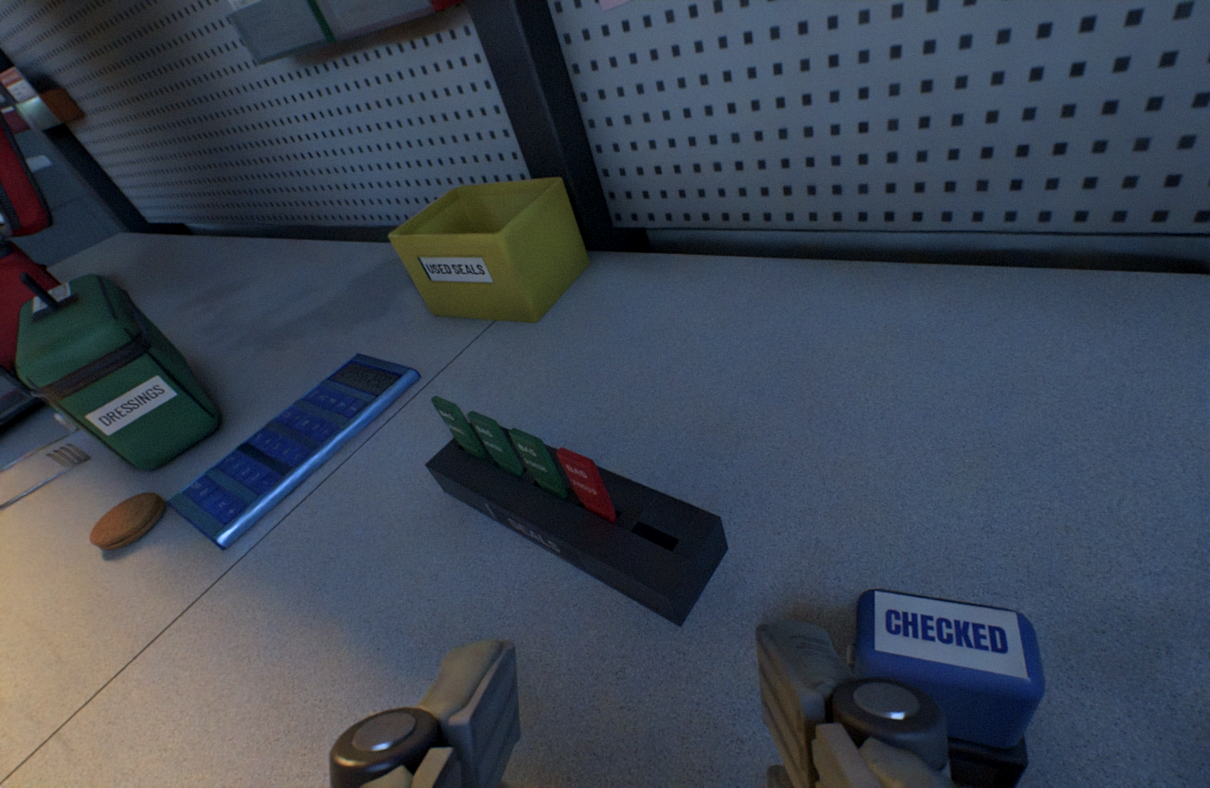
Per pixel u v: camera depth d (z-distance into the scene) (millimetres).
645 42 440
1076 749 181
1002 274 368
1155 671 191
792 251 566
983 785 176
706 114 454
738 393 347
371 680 263
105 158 1134
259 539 358
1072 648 202
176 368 440
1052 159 360
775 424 319
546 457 268
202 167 950
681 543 246
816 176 442
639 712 223
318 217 868
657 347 405
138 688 294
